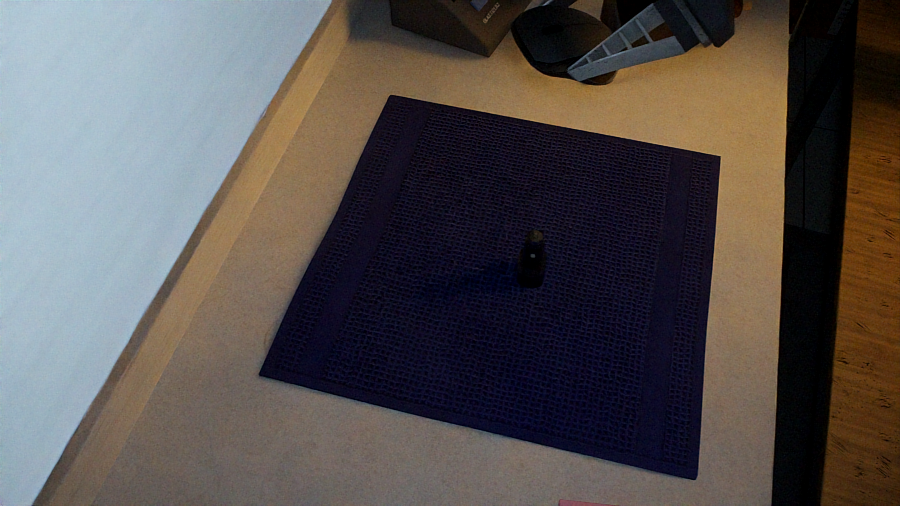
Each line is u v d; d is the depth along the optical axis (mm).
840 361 861
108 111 129
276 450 676
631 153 875
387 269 784
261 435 684
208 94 160
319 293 768
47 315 125
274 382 715
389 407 695
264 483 658
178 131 152
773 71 959
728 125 904
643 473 660
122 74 130
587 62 542
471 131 898
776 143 886
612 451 669
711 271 779
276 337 739
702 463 664
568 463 666
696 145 885
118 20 126
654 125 905
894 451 798
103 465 652
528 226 814
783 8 1034
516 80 953
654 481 655
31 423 127
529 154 876
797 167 2049
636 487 652
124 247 143
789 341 1459
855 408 827
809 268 1557
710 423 685
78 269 130
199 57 153
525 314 751
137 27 131
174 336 727
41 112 113
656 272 779
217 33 158
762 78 951
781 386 1404
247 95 177
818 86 1406
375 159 874
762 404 695
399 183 853
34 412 127
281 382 715
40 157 115
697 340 732
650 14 518
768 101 927
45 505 588
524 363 720
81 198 127
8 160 109
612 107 923
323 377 714
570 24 548
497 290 768
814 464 826
